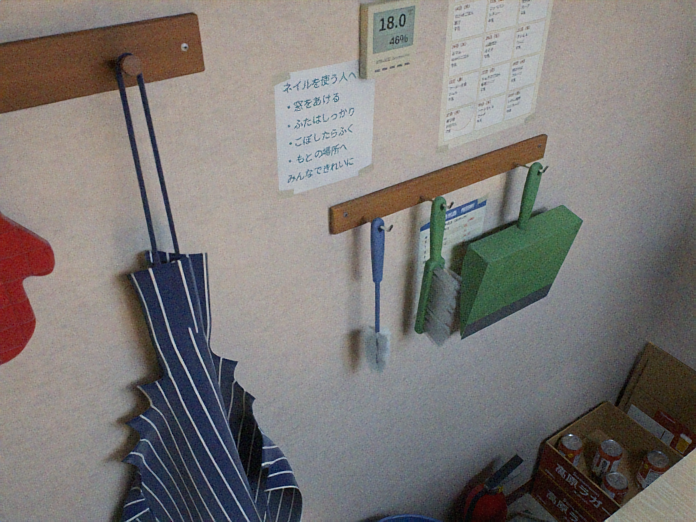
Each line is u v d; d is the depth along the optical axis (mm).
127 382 849
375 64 797
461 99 940
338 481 1285
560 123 1108
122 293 775
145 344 834
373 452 1306
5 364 734
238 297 885
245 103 742
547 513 1875
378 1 767
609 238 1426
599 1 1006
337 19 755
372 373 1053
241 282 875
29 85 590
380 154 903
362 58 794
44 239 670
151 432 871
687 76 1270
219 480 919
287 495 1093
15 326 686
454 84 917
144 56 636
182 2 644
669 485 972
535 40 967
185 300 760
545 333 1481
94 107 647
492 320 1192
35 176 648
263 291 907
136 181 713
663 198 1480
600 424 1951
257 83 737
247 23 694
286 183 833
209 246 814
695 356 1731
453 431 1464
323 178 865
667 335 1785
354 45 787
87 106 642
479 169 1024
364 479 1341
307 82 775
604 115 1173
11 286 662
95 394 829
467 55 903
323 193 879
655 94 1236
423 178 962
